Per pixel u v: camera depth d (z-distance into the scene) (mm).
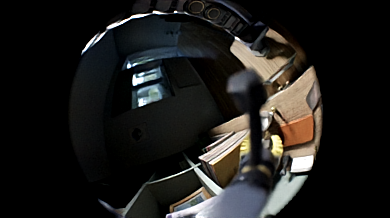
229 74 1008
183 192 250
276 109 194
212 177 240
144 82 1497
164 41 1905
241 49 346
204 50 1230
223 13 62
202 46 1216
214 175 211
